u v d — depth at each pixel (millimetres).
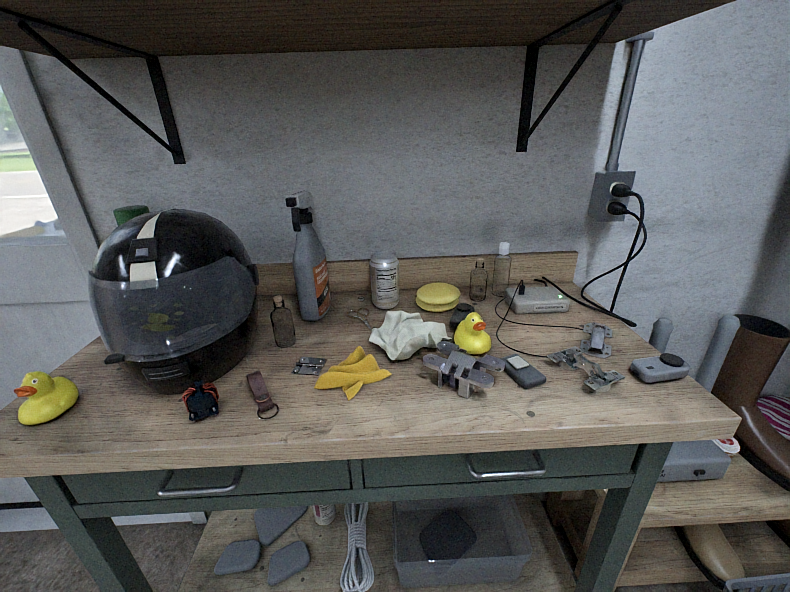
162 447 483
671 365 568
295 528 1073
